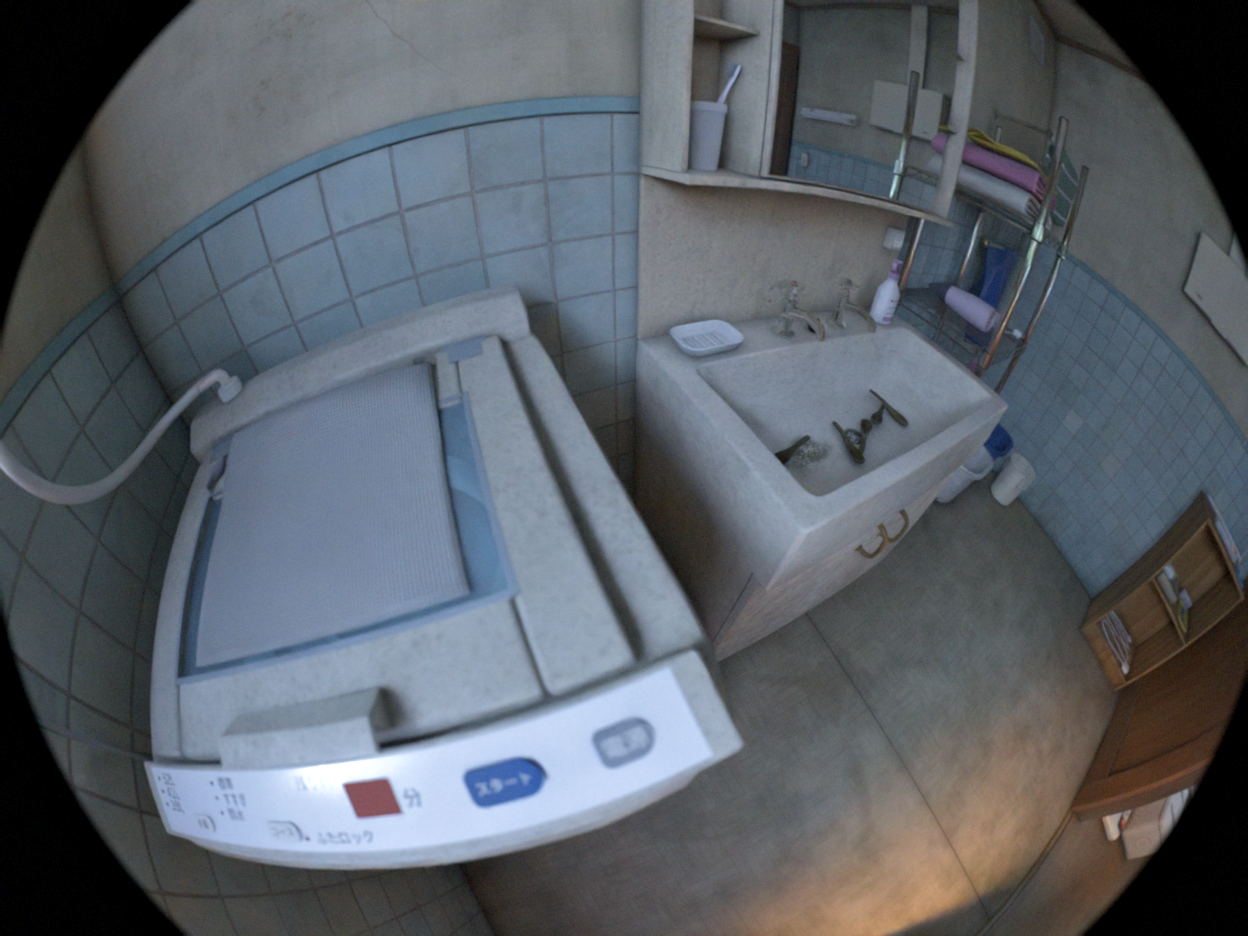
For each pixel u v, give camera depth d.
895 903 0.487
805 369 0.802
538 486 0.304
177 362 0.326
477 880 0.631
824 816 0.764
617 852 0.734
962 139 0.472
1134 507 0.799
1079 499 1.140
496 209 0.473
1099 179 0.470
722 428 0.576
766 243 0.680
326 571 0.247
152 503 0.282
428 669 0.205
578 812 0.168
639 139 0.465
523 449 0.330
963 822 0.620
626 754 0.186
